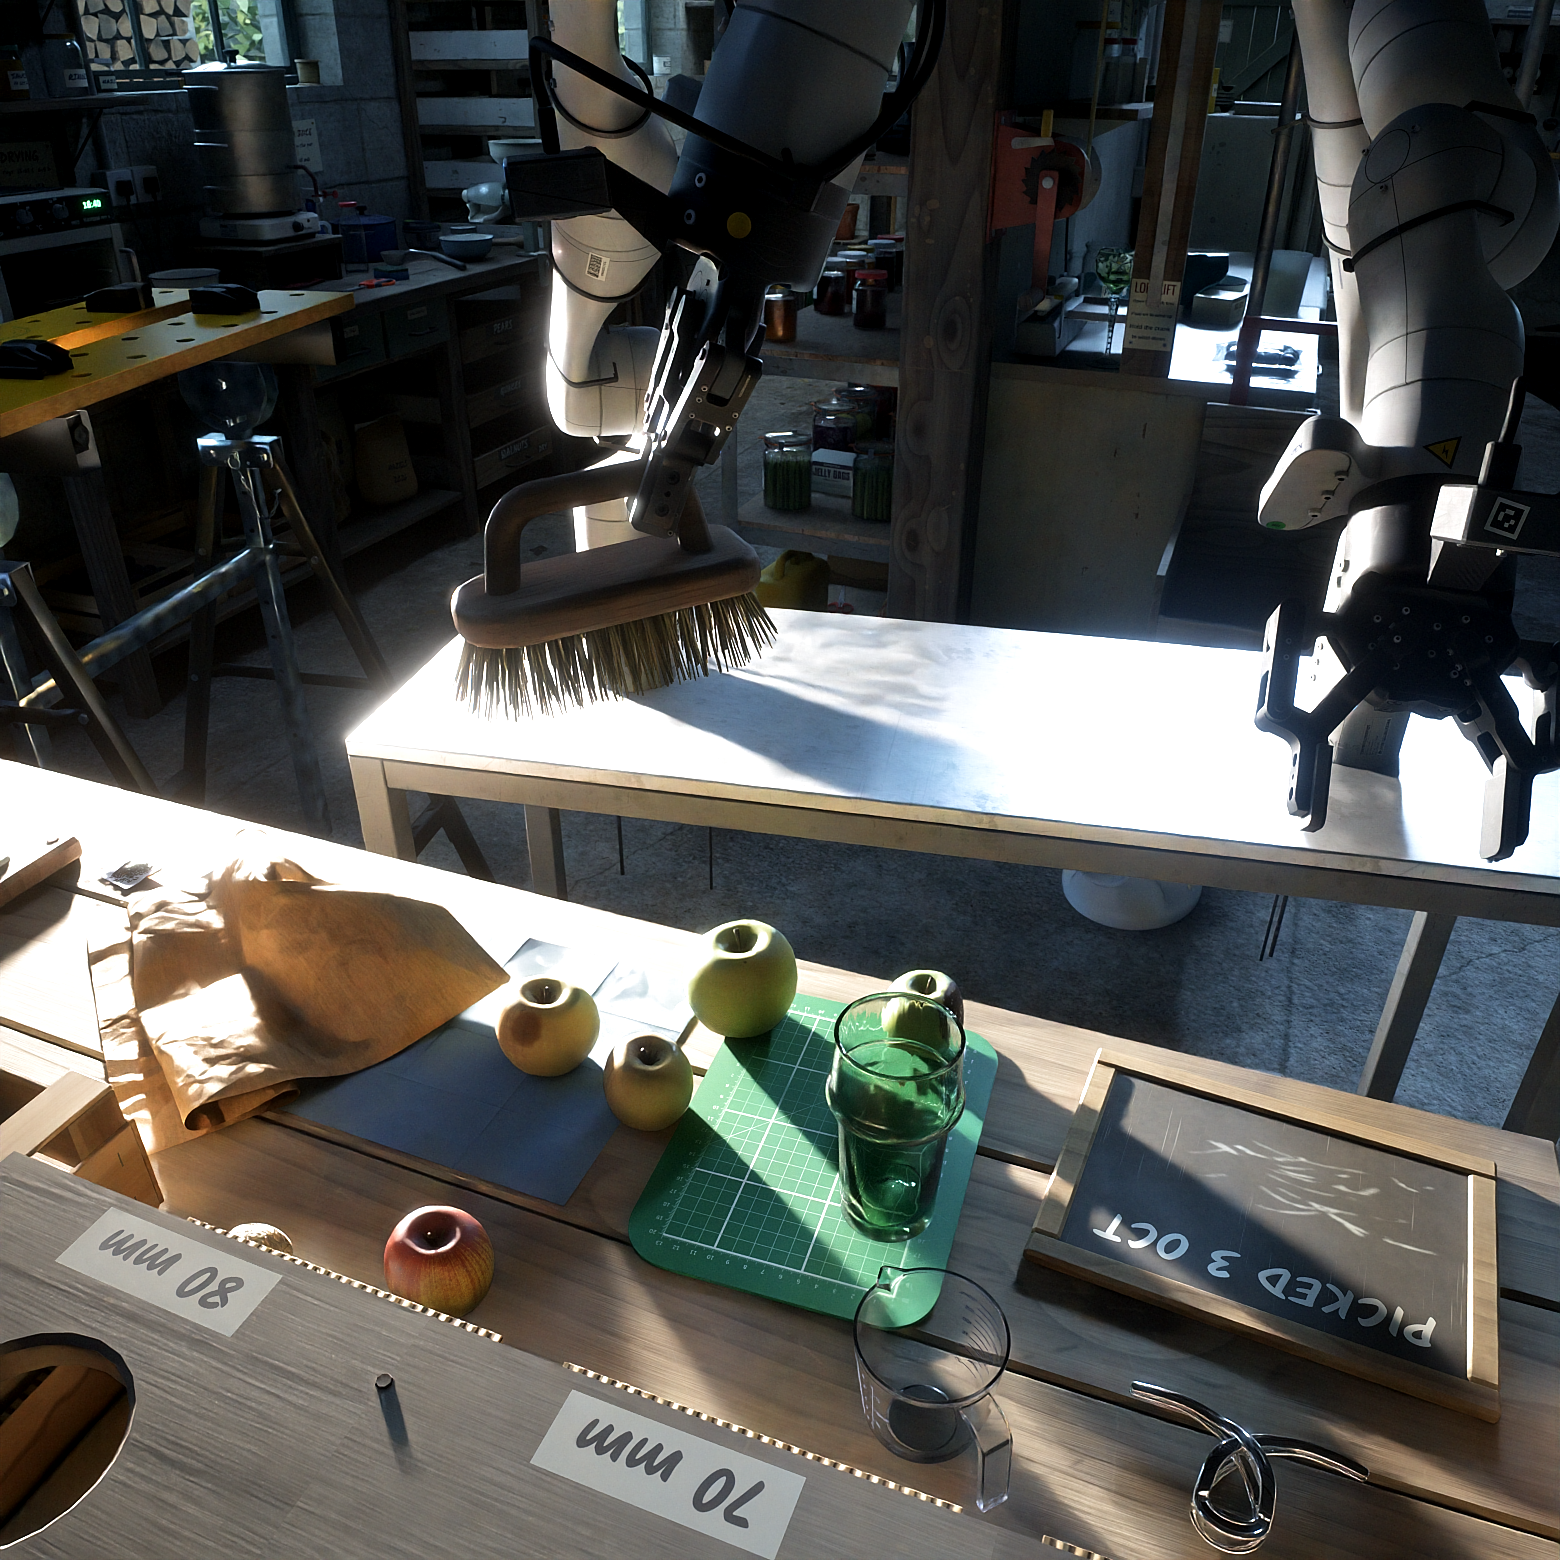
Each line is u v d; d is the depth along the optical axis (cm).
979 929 225.6
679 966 89.5
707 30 614.9
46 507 324.9
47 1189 52.0
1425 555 54.8
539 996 78.9
